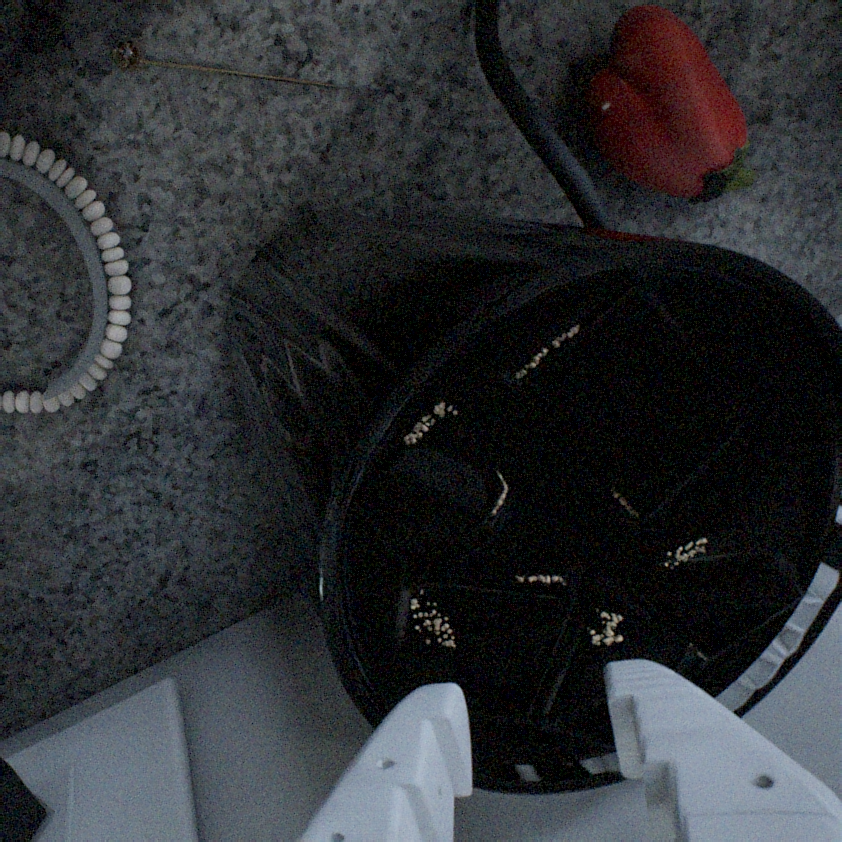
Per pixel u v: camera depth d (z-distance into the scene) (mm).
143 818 200
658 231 241
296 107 217
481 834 163
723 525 119
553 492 114
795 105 233
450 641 118
